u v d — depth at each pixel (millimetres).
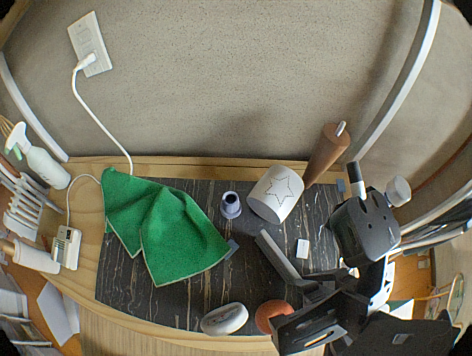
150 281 255
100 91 254
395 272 753
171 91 275
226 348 195
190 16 162
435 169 393
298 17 155
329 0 120
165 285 254
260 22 170
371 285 83
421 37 78
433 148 302
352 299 88
